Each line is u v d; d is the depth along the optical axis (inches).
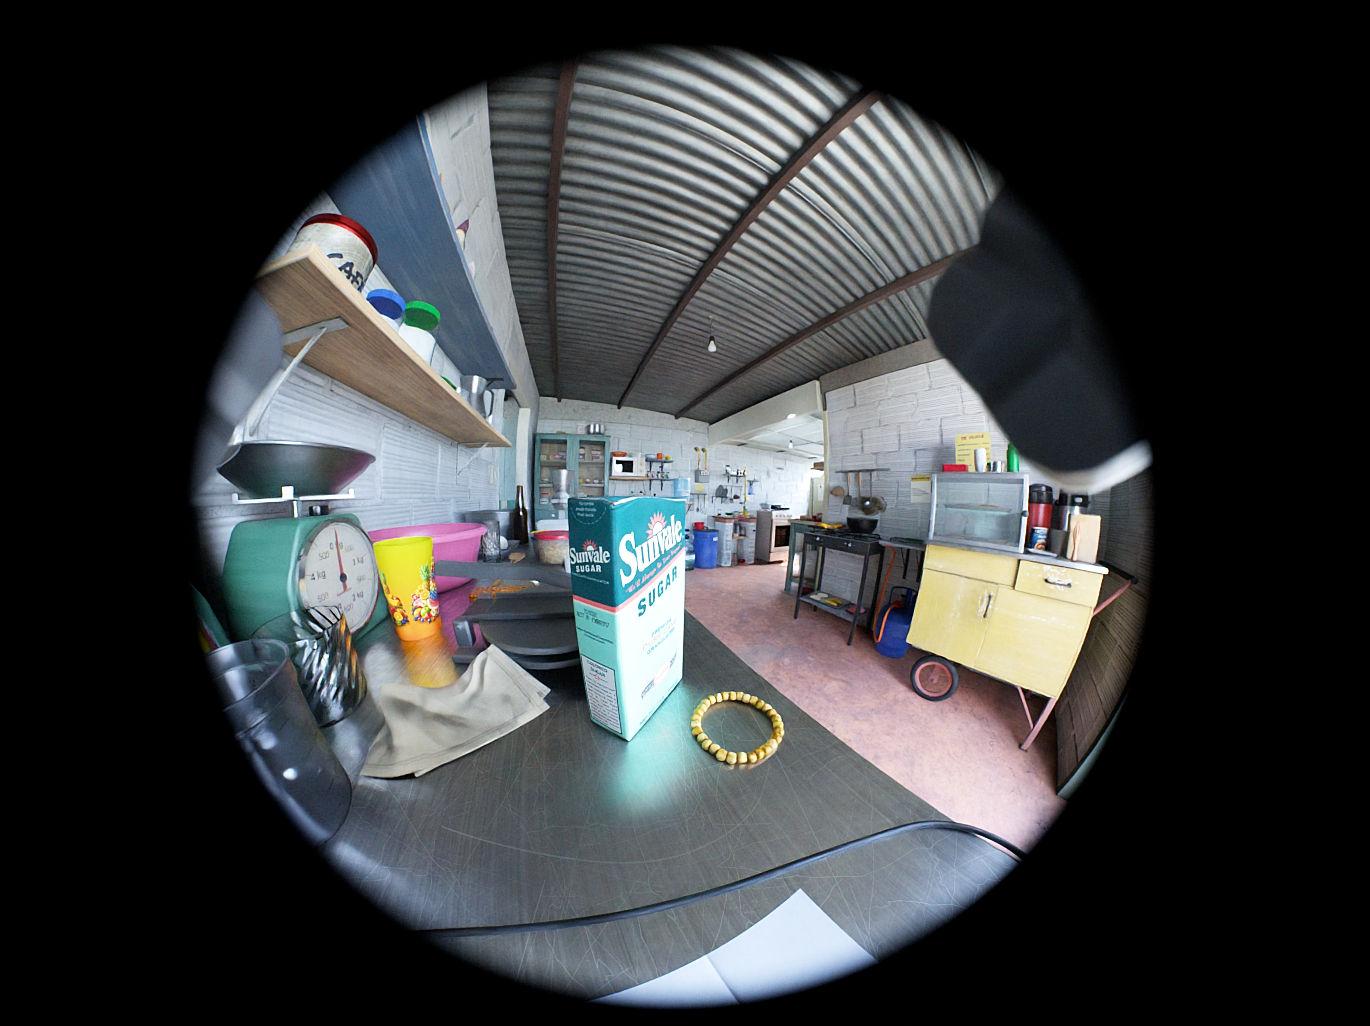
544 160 12.74
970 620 25.78
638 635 5.73
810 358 69.00
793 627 71.92
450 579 14.45
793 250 30.61
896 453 56.22
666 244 33.42
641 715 5.99
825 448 80.35
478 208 14.78
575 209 23.48
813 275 35.69
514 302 45.65
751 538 154.79
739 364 81.39
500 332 42.49
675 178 18.65
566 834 2.73
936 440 44.51
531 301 47.69
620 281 44.27
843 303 41.26
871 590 65.12
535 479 103.17
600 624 5.37
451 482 31.50
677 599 7.64
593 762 4.77
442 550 13.46
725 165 15.59
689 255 36.16
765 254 33.08
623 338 69.74
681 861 2.39
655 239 32.20
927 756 19.53
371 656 5.95
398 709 3.82
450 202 9.72
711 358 79.74
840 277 33.54
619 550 5.09
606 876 1.99
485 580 17.73
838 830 2.47
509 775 3.82
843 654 53.99
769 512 151.15
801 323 52.66
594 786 4.06
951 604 29.66
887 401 56.00
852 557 72.22
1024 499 18.03
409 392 13.68
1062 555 13.80
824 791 3.53
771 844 2.56
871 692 38.32
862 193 13.94
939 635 30.94
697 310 54.88
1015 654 16.98
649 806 3.67
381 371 9.57
